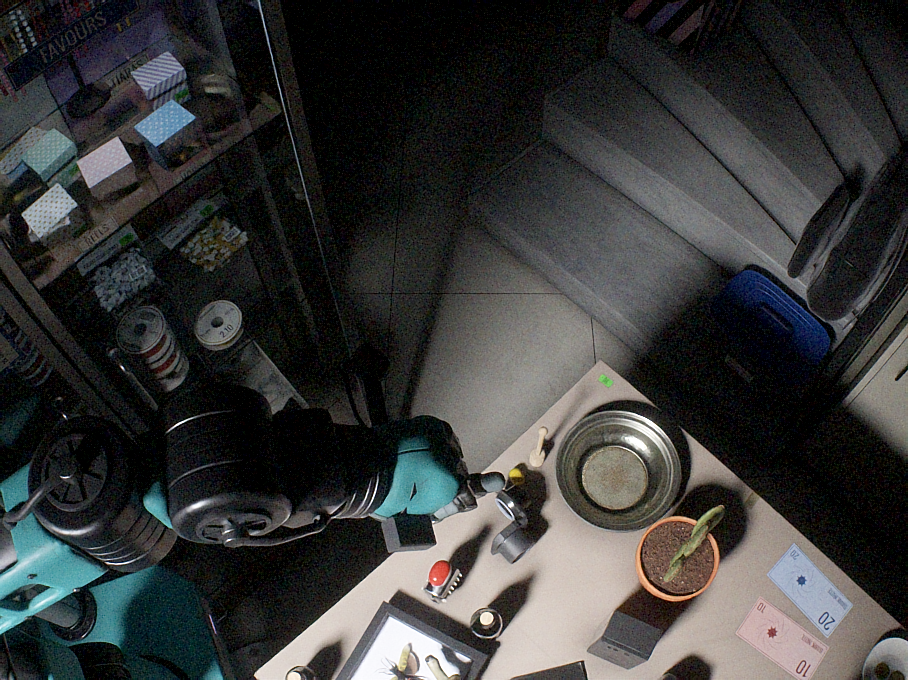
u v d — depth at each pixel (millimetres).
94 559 391
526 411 2071
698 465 1031
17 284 724
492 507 1014
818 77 1814
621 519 986
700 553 884
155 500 379
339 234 2404
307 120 2690
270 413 425
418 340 2195
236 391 406
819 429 1733
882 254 1247
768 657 881
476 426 2053
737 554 961
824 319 1444
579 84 2263
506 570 968
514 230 2206
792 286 1925
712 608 925
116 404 986
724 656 889
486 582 961
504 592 953
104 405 967
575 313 2226
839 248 1311
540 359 2151
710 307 1853
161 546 414
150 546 403
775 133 1877
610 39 2282
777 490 1917
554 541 986
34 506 357
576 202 2256
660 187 2114
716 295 1871
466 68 2812
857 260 1279
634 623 812
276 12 760
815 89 1847
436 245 2368
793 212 1894
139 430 1064
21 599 402
